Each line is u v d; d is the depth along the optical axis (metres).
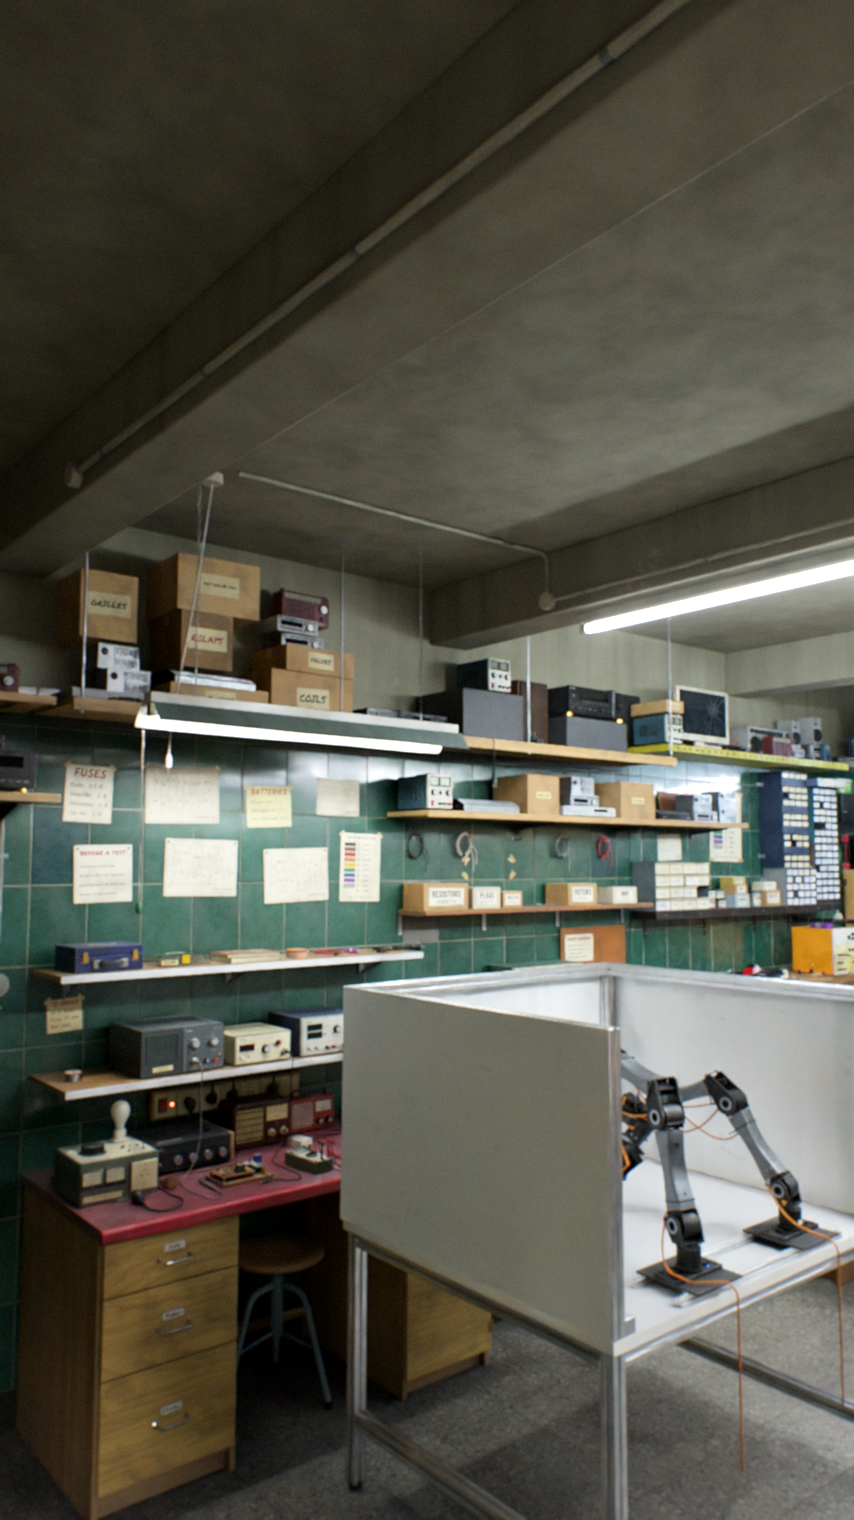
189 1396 3.019
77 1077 3.324
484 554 4.138
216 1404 3.070
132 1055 3.417
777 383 2.655
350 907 4.301
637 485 3.377
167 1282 3.002
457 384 2.665
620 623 3.935
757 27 1.213
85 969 3.357
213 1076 3.487
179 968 3.518
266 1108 3.744
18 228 2.011
